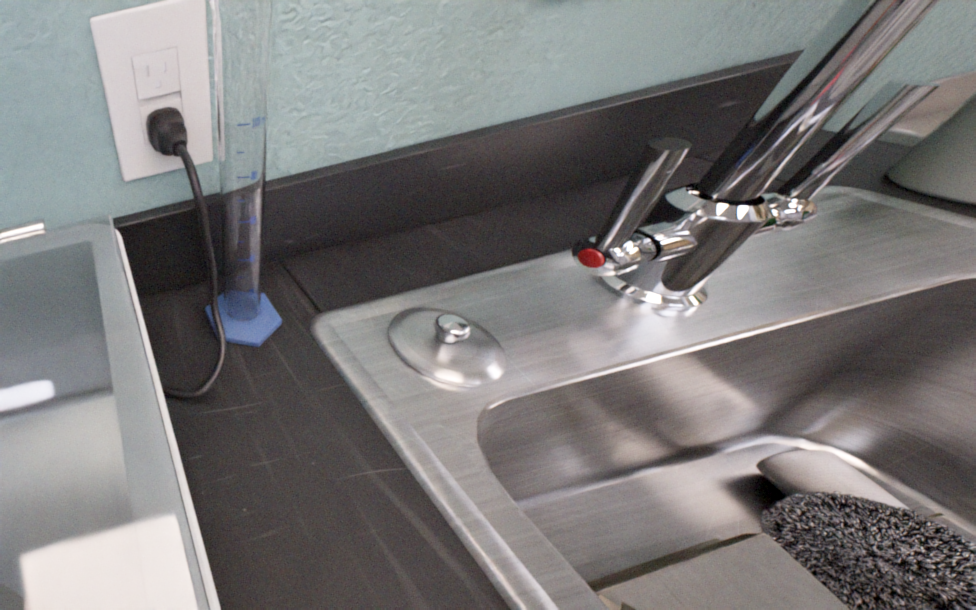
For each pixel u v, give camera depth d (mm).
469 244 355
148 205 341
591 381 249
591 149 366
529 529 192
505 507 201
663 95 343
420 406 248
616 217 238
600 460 326
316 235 371
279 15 270
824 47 192
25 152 296
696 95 349
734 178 229
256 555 205
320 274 359
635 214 230
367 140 340
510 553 186
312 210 352
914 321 274
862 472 321
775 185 346
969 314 265
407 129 340
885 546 252
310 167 347
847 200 316
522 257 332
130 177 317
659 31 326
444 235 371
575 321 275
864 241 284
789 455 309
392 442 235
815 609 243
